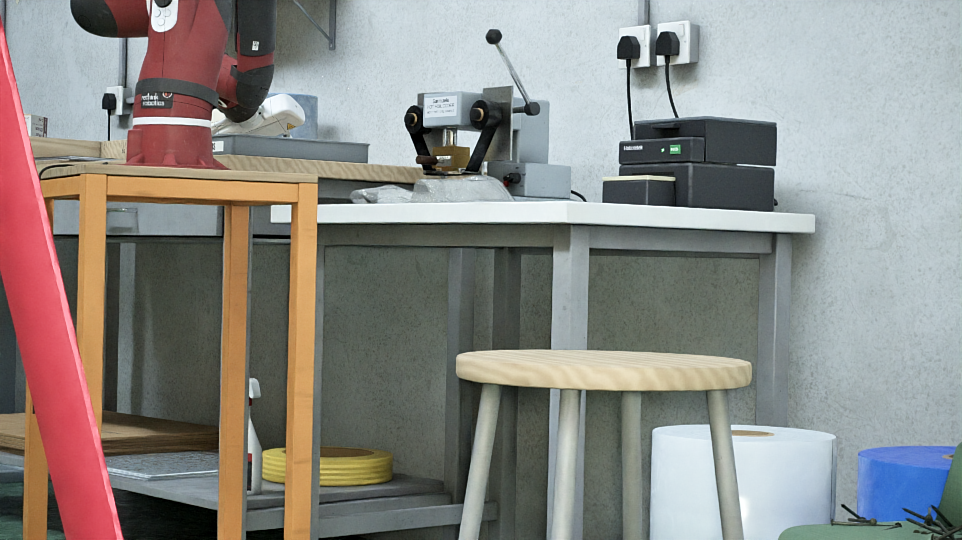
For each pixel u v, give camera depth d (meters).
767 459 2.608
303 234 3.063
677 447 2.662
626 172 3.348
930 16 3.223
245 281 3.376
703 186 3.229
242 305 3.374
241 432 3.377
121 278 5.382
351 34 4.530
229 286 3.363
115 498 5.077
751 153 3.301
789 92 3.464
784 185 3.471
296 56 4.711
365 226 3.441
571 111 3.922
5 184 0.768
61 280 0.766
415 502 3.976
